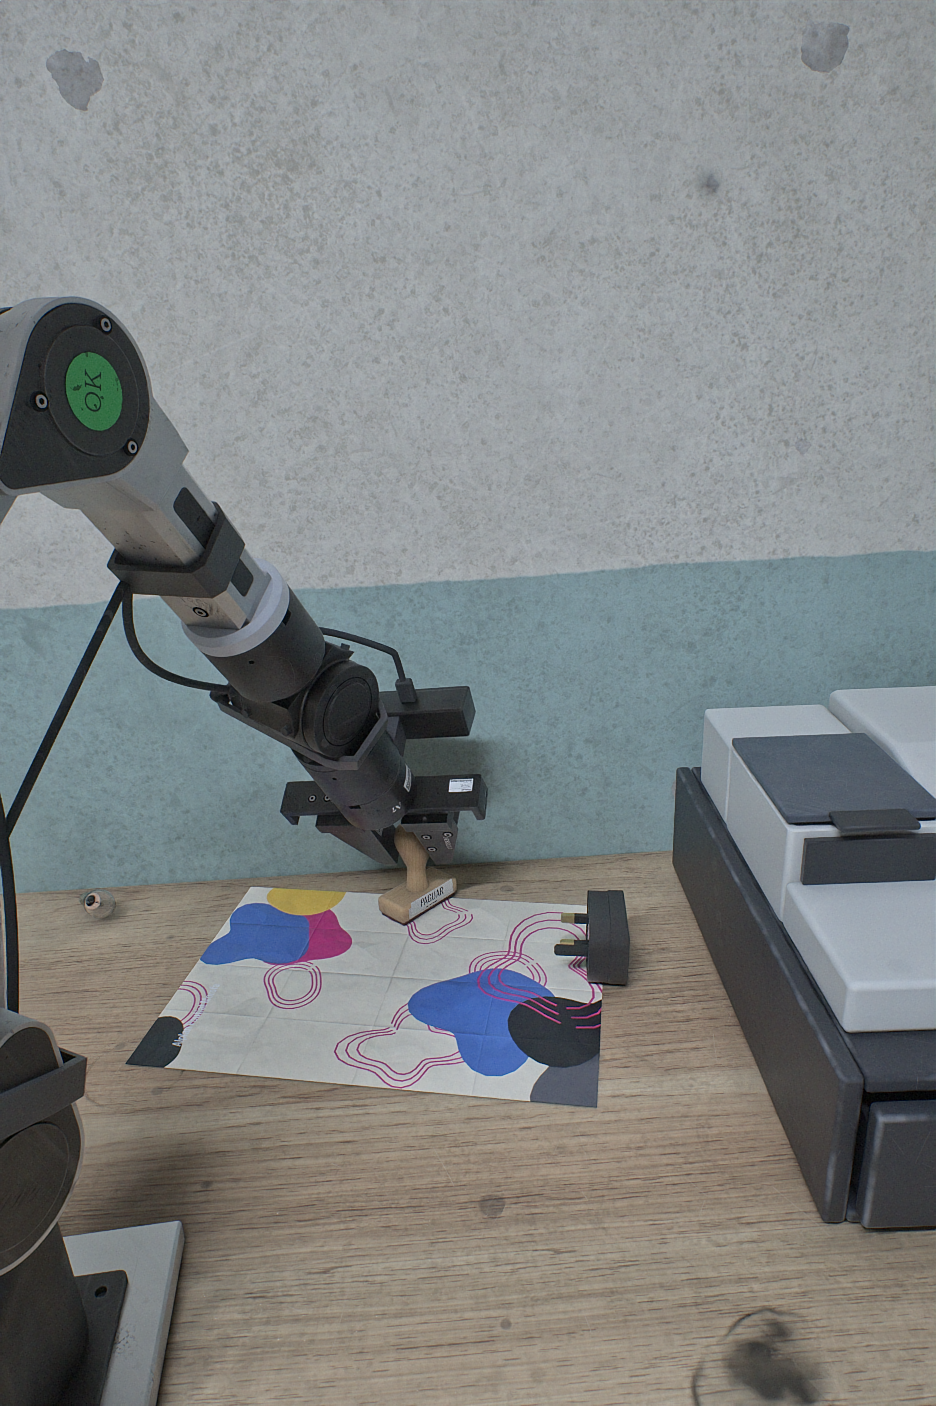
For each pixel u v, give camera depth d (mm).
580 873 779
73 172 606
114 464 337
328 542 701
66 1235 470
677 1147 507
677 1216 467
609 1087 551
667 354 669
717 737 661
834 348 674
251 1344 414
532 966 661
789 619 745
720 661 754
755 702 769
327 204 622
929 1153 423
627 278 649
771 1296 426
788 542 723
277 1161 509
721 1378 393
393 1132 525
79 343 315
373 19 587
